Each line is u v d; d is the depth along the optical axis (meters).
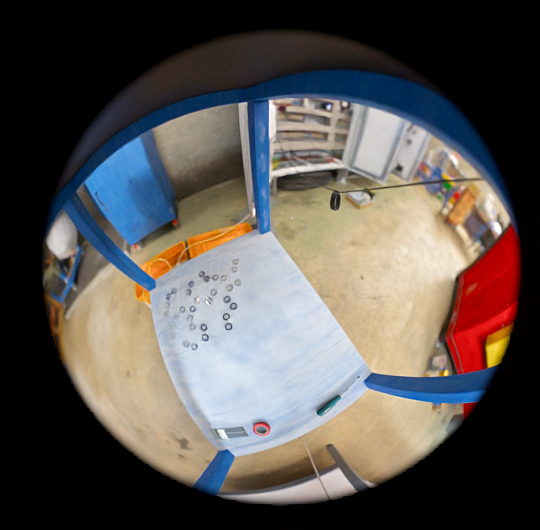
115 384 0.312
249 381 0.383
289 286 0.567
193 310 0.495
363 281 0.855
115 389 0.285
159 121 0.148
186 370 0.373
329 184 1.457
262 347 0.448
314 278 0.856
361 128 0.870
